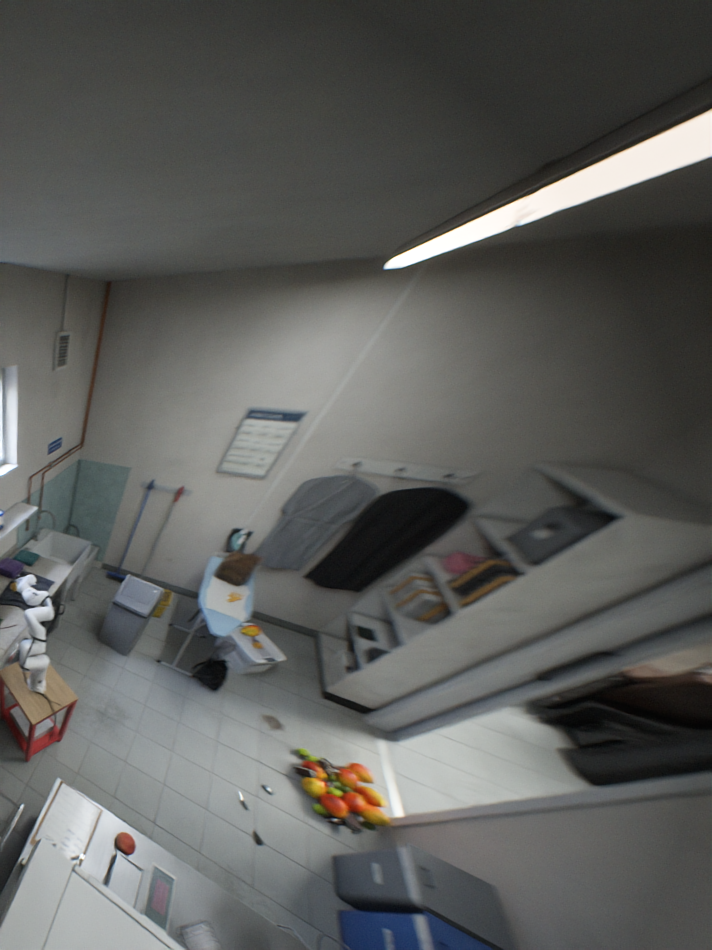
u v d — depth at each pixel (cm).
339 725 244.6
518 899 135.0
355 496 223.9
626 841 117.1
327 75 36.0
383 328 178.3
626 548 135.7
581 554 143.3
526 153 57.0
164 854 120.6
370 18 29.1
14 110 39.9
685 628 134.7
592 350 150.8
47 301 180.8
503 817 150.8
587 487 150.3
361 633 256.1
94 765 228.1
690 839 106.0
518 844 142.3
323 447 223.0
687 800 109.6
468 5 28.2
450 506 202.0
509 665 175.5
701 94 39.0
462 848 159.7
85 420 296.2
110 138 46.9
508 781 212.7
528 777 214.1
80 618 340.3
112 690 273.6
